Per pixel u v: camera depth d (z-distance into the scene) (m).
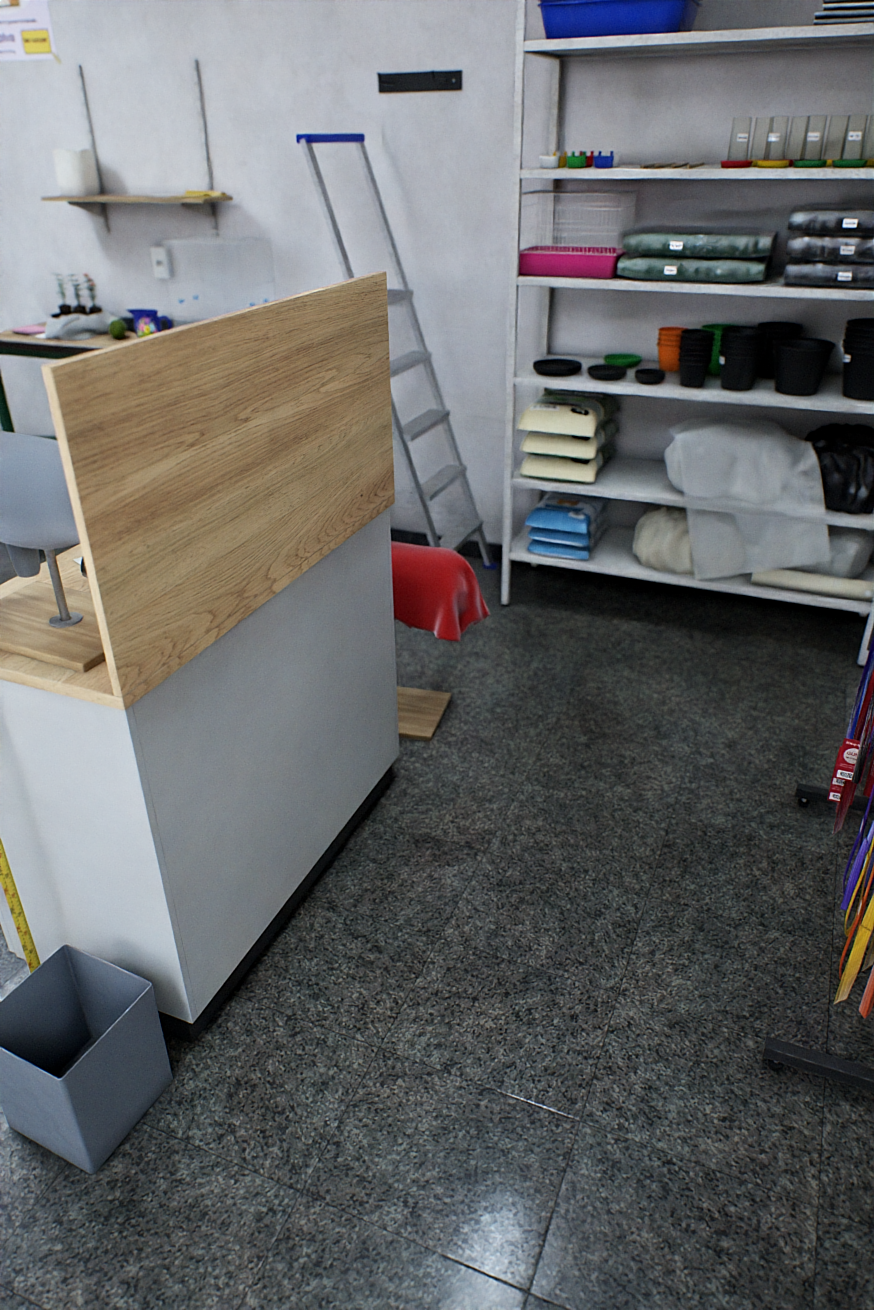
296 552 1.823
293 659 1.912
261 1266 1.486
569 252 3.126
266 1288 1.457
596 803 2.505
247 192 3.630
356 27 3.196
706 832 2.395
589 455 3.174
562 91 3.041
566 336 3.405
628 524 3.650
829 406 2.782
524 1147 1.655
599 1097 1.739
